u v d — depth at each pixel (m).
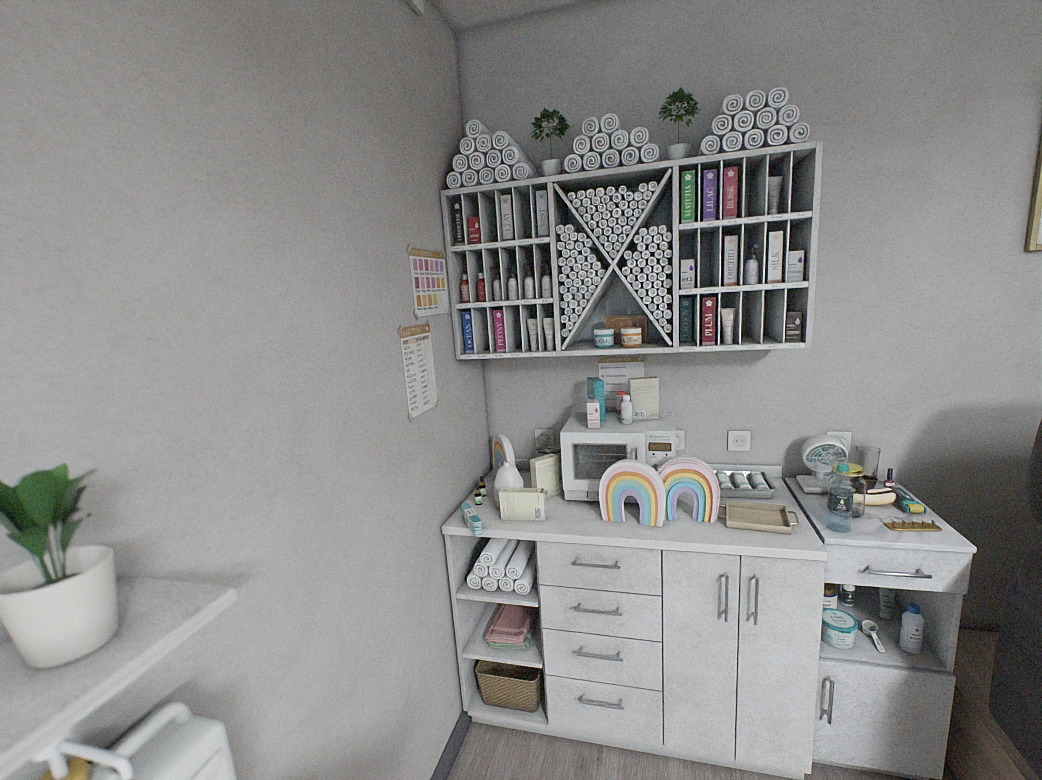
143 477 0.746
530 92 1.911
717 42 1.719
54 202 0.639
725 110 1.506
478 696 1.988
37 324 0.620
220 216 0.882
